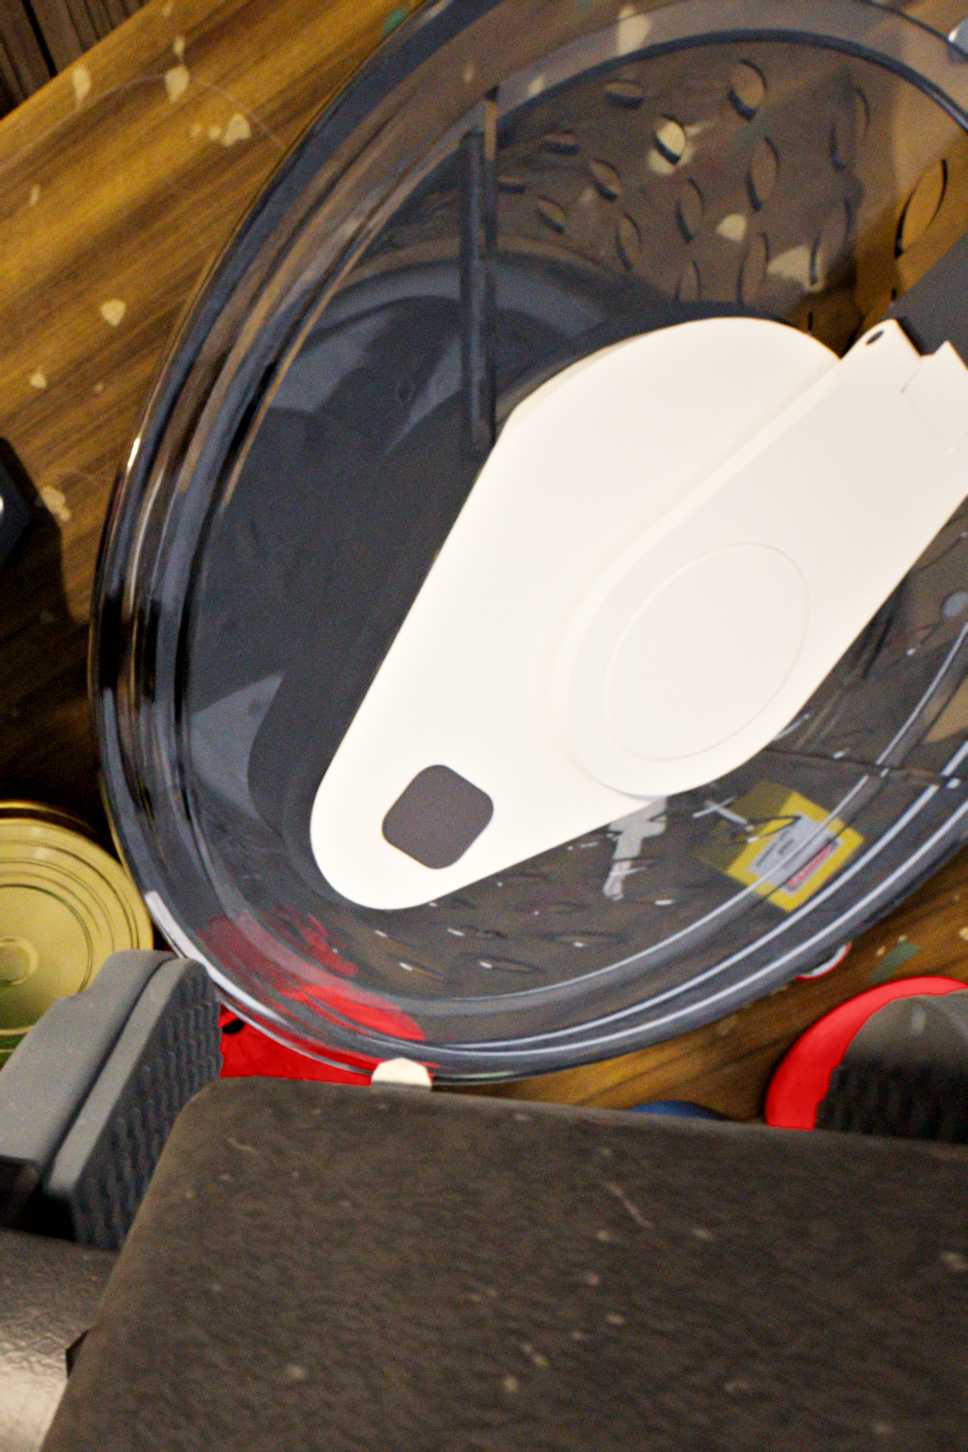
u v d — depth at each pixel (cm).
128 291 28.8
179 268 28.6
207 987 11.1
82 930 31.6
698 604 19.4
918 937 44.5
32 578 32.8
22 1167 7.7
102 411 30.4
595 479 18.8
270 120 27.0
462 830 22.6
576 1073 47.1
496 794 22.3
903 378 17.6
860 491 18.6
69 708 35.3
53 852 30.0
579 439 18.4
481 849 23.0
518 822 22.7
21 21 80.7
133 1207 9.3
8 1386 5.3
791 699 20.7
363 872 23.1
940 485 18.6
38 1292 5.8
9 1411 5.2
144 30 25.7
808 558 19.2
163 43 25.9
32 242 27.9
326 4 25.8
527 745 21.7
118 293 28.8
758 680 20.4
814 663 20.3
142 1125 9.3
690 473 18.9
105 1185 8.2
